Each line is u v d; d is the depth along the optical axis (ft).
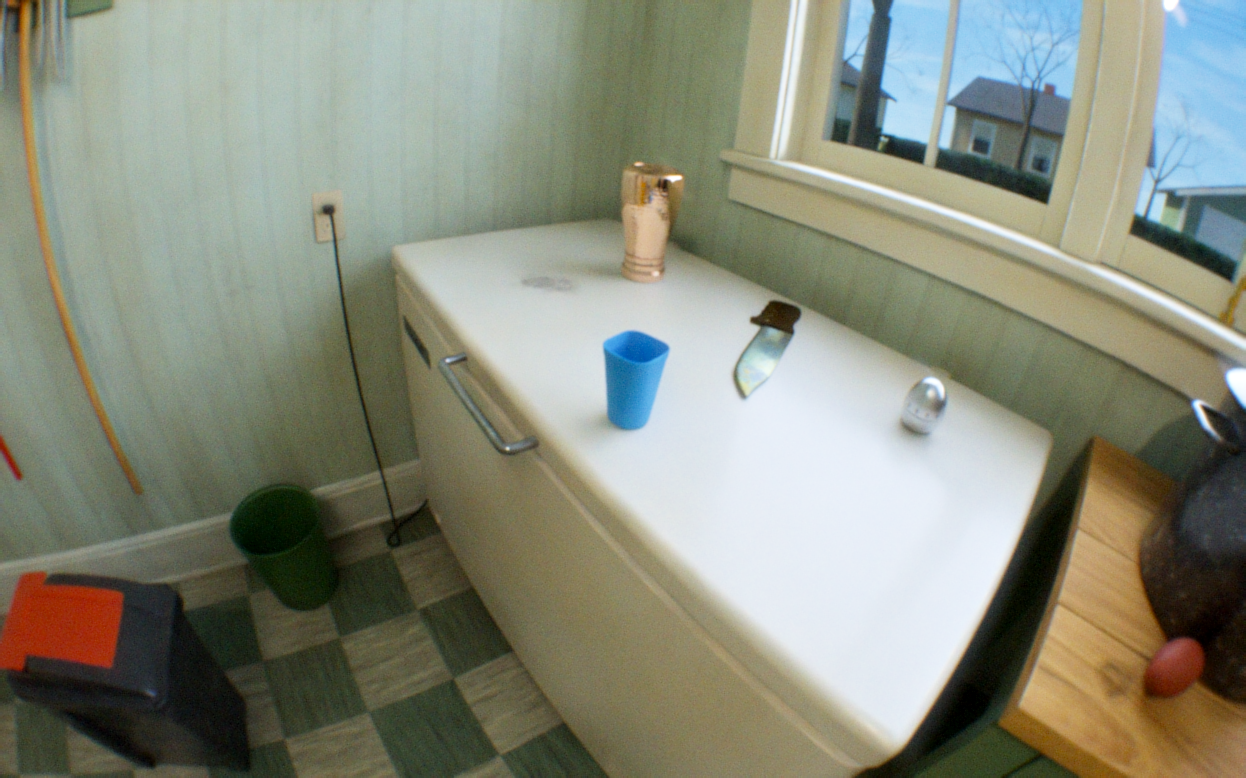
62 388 2.172
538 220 4.454
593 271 3.344
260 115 2.688
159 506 2.942
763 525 1.472
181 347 2.818
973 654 2.408
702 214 4.213
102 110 1.917
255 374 3.286
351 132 3.152
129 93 2.013
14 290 1.748
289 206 3.060
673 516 1.490
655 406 2.028
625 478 1.631
